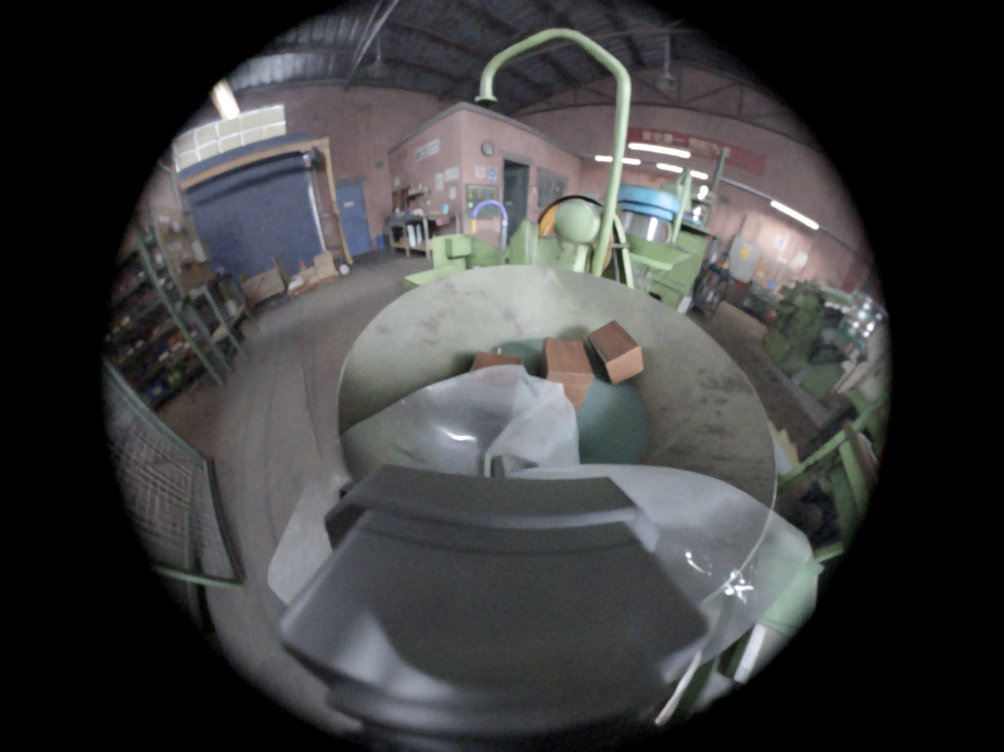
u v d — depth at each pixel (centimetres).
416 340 34.5
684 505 9.0
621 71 23.0
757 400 17.8
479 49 172.3
